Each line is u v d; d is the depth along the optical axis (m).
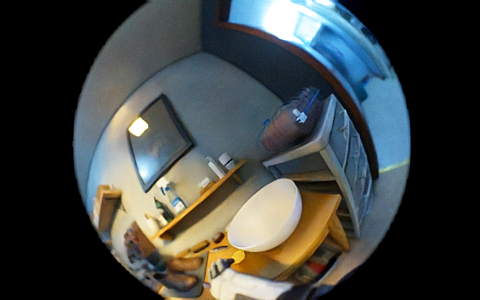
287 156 0.311
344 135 0.208
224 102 0.660
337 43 0.676
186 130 0.557
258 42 0.477
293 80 0.549
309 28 0.900
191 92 0.652
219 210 0.453
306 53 0.326
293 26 1.069
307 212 0.179
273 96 0.760
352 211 0.138
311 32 0.885
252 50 0.569
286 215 0.219
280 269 0.073
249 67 0.736
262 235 0.204
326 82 0.370
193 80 0.697
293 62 0.445
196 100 0.634
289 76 0.549
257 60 0.624
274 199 0.306
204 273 0.114
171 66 0.748
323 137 0.177
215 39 0.656
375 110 0.394
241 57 0.696
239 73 0.798
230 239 0.177
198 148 0.538
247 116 0.652
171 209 0.398
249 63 0.699
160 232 0.243
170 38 0.444
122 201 0.275
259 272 0.087
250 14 0.601
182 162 0.498
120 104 0.472
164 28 0.272
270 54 0.509
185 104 0.612
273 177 0.554
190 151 0.525
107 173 0.269
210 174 0.507
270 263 0.103
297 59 0.408
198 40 0.718
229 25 0.429
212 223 0.420
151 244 0.228
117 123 0.437
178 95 0.628
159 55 0.531
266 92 0.761
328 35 0.653
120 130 0.435
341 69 1.162
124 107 0.500
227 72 0.781
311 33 0.912
